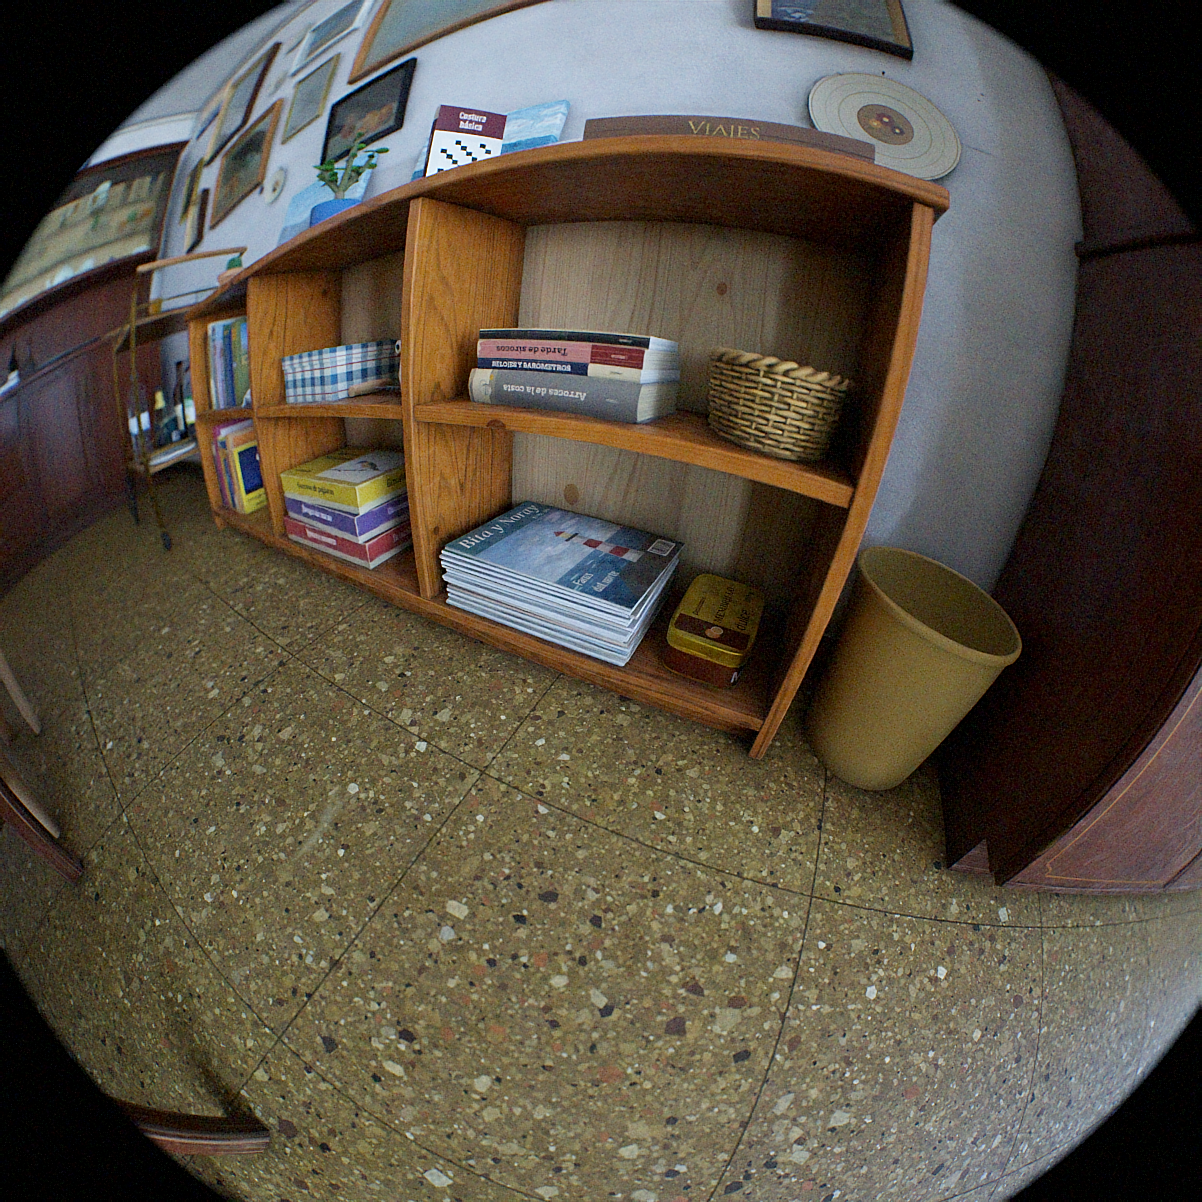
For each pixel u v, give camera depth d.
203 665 0.523
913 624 0.369
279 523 0.745
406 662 0.615
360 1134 0.122
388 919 0.319
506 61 0.281
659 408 0.470
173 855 0.274
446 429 0.538
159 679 0.470
